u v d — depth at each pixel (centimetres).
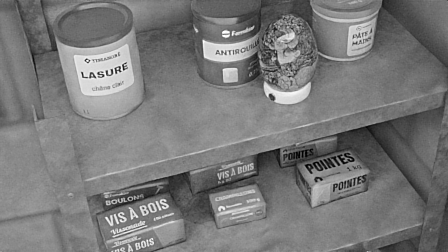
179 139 93.1
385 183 124.0
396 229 115.2
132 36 93.3
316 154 128.6
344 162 121.6
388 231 115.0
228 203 117.3
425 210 113.4
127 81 95.1
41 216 135.5
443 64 110.1
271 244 114.2
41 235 138.0
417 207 118.9
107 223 112.5
